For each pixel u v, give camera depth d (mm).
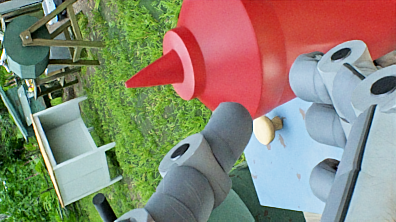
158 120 3312
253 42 188
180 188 115
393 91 85
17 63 3826
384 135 79
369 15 225
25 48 3875
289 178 409
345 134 132
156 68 202
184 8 216
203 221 118
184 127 2797
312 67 122
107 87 4704
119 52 3868
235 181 787
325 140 141
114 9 3544
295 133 378
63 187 5085
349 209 68
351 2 217
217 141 132
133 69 3620
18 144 19892
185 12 212
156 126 3536
